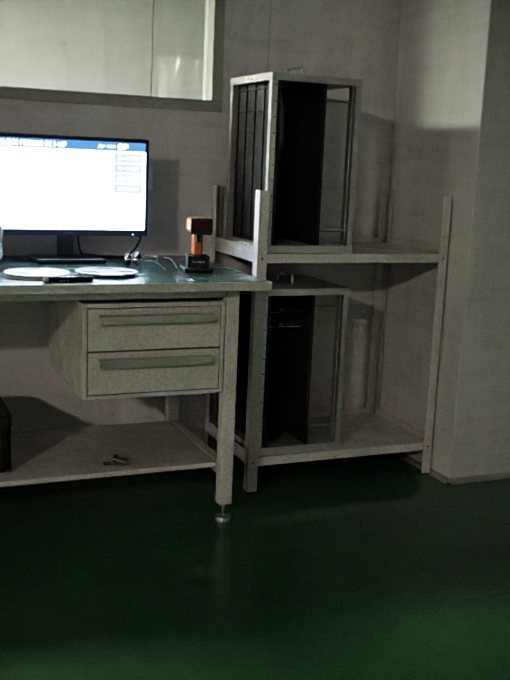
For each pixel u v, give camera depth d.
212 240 3.358
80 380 2.661
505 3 3.046
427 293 3.418
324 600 2.404
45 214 2.933
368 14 3.462
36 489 3.097
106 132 3.168
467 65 3.149
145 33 4.988
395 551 2.727
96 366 2.642
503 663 2.135
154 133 3.233
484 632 2.274
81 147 2.937
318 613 2.333
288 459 3.189
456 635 2.254
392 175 3.607
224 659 2.100
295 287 3.132
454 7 3.203
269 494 3.145
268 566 2.590
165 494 3.103
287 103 3.259
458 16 3.184
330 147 3.505
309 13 3.371
